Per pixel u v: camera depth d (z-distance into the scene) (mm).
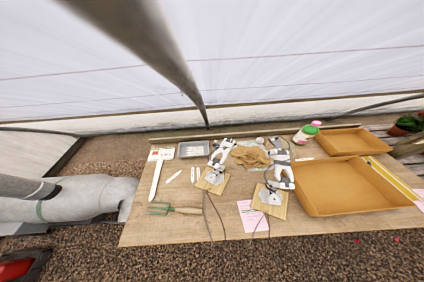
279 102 1121
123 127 1877
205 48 241
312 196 655
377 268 968
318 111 1795
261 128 2170
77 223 1075
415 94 1280
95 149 2048
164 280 988
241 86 595
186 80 282
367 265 982
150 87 503
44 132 1637
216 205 655
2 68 249
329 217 590
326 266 991
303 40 228
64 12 137
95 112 996
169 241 562
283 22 177
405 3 154
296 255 1044
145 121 1623
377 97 1291
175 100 824
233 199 671
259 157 797
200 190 716
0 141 1320
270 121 2167
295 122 2229
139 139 2155
